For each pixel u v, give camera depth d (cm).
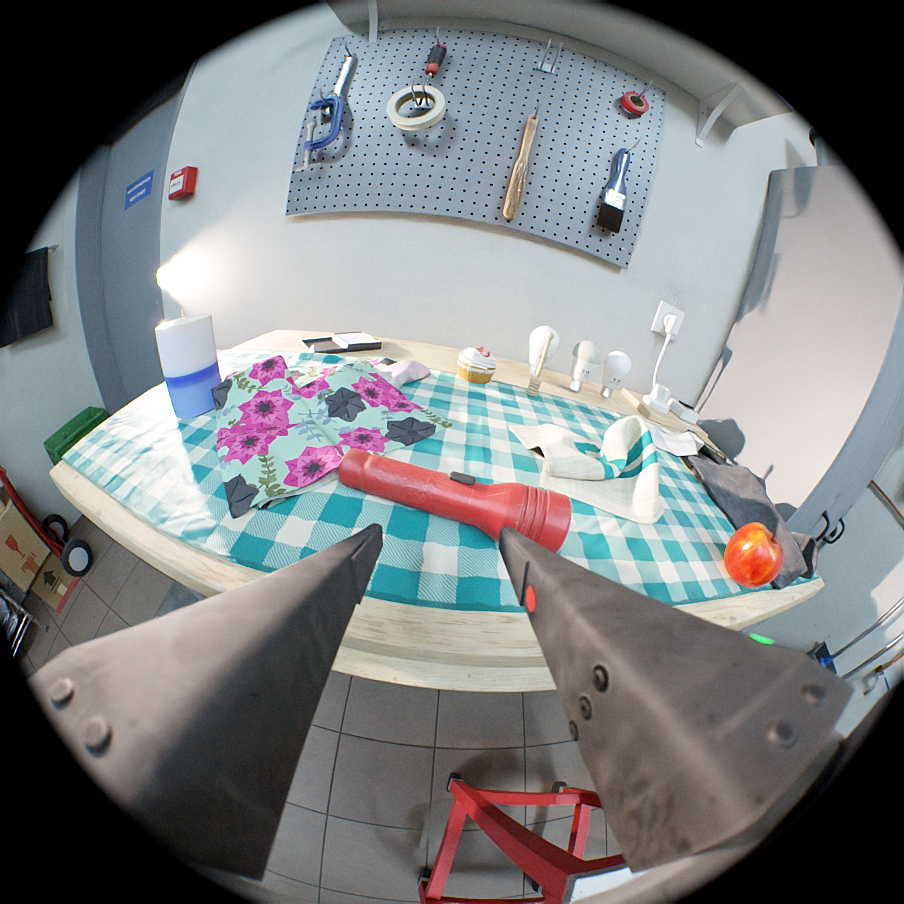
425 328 59.4
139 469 15.0
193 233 36.0
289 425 23.5
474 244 47.2
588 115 22.9
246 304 52.6
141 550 10.9
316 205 38.1
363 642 12.6
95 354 51.9
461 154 32.7
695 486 32.6
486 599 15.3
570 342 59.5
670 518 25.2
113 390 70.7
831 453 22.6
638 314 53.0
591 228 40.9
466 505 17.4
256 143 24.4
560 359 62.4
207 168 24.3
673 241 39.9
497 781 49.4
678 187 30.5
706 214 32.6
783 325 31.8
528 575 7.6
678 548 21.5
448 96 22.8
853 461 21.2
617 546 20.6
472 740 60.8
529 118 24.9
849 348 15.5
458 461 25.9
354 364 34.1
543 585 6.4
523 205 39.5
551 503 16.6
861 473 22.7
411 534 18.2
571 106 22.1
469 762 54.4
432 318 57.9
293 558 14.6
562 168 33.0
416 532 18.4
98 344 52.0
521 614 15.0
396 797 41.3
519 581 8.1
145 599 58.0
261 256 45.2
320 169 32.5
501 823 18.0
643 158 27.3
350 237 45.4
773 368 37.0
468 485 18.0
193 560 11.9
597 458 29.9
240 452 18.5
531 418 37.1
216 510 15.3
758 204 24.1
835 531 37.6
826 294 17.4
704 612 15.8
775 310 33.2
